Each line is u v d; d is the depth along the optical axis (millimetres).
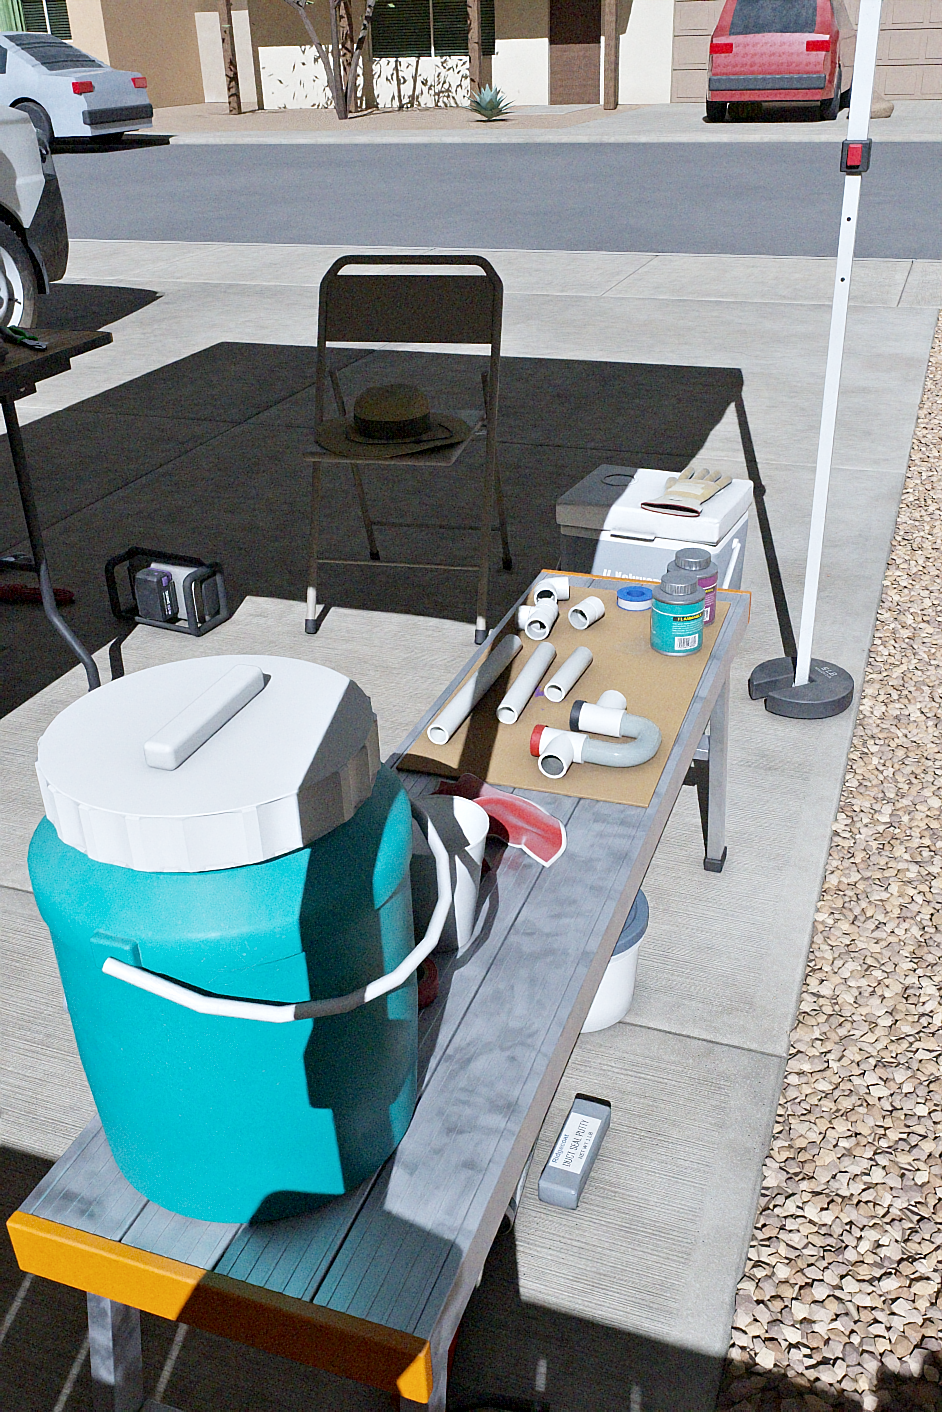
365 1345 810
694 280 6947
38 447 4436
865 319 5917
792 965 1886
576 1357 1340
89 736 819
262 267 7778
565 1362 1335
